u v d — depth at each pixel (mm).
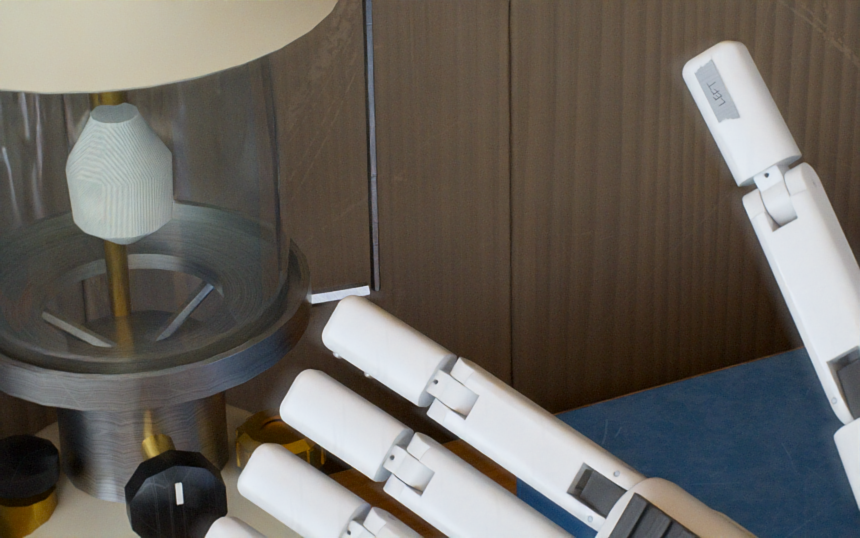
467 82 1013
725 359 1141
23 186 948
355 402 564
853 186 1127
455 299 1060
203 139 972
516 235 1059
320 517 563
